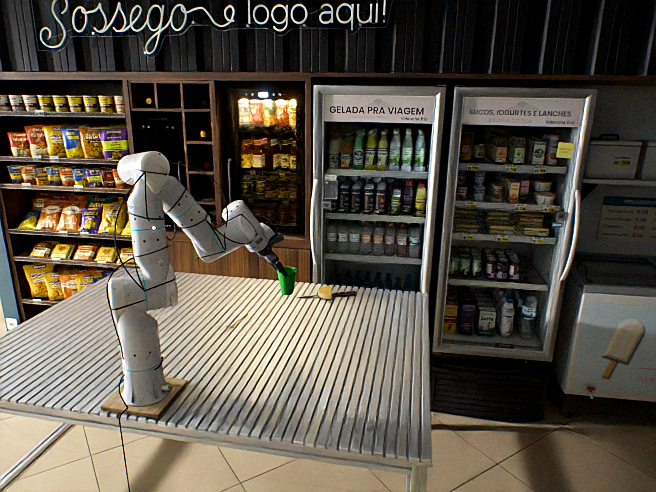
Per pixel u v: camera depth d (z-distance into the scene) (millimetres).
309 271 2907
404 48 2462
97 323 2184
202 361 1883
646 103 2928
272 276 2955
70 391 1681
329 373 1837
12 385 1702
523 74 2422
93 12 2607
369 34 2466
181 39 2622
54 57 2761
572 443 2696
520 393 2805
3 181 3090
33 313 3419
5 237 3170
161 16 2548
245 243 1751
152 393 1590
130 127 2818
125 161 1526
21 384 1709
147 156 1458
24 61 2795
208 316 2275
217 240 1731
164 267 1532
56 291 3286
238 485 2369
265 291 2592
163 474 2430
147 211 1483
